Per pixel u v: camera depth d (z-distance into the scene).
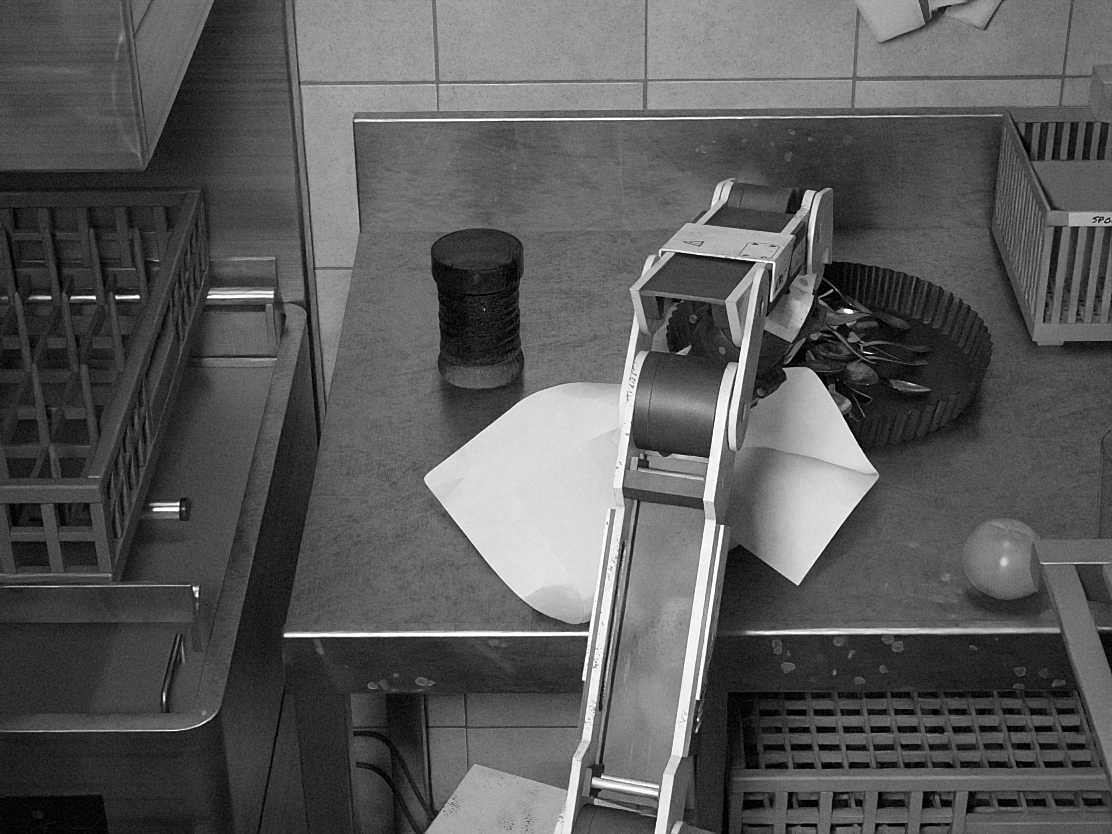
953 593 1.591
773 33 2.038
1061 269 1.854
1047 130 2.021
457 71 2.061
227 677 1.616
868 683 1.559
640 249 2.069
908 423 1.757
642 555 1.252
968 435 1.777
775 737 1.865
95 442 1.748
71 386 1.832
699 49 2.047
